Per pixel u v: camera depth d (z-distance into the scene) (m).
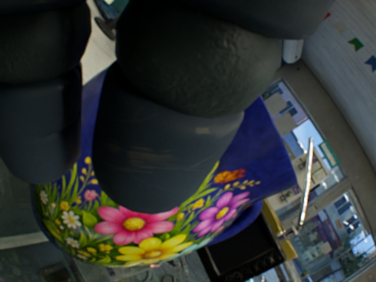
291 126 3.837
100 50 0.385
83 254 0.093
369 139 2.896
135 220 0.078
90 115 0.081
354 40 1.756
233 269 0.235
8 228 0.385
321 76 3.458
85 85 0.096
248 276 0.225
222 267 0.243
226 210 0.089
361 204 3.176
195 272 2.183
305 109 3.762
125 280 1.346
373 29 1.561
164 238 0.084
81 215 0.080
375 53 1.759
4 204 0.288
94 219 0.080
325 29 2.436
